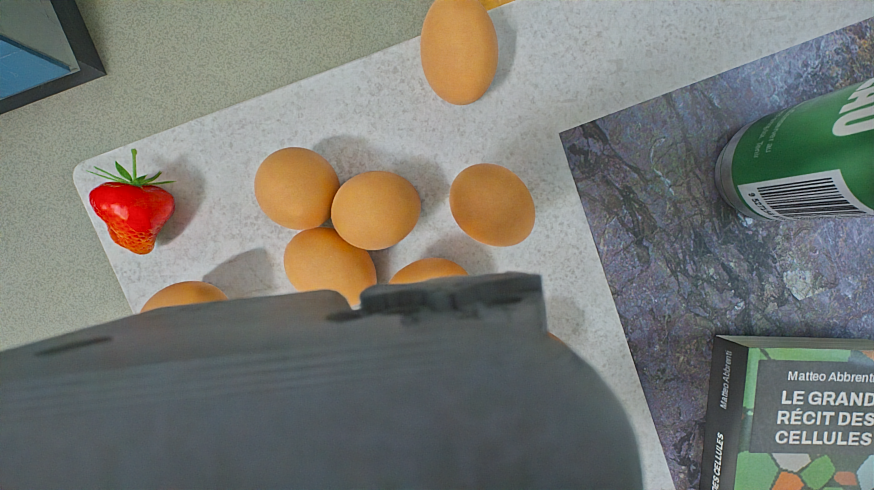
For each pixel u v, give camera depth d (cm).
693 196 20.1
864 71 19.7
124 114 89.4
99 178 19.3
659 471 21.5
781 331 20.8
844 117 13.3
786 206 16.4
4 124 88.9
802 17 19.5
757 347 18.5
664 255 20.3
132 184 17.2
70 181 90.4
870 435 18.9
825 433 18.9
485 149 19.7
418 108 19.4
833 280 20.7
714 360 20.6
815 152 14.2
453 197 16.6
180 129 19.2
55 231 91.3
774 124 16.3
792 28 19.6
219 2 87.9
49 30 76.4
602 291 20.5
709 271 20.4
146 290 19.8
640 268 20.3
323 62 89.6
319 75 19.2
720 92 19.6
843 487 19.1
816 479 19.1
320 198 15.4
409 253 20.0
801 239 20.4
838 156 13.4
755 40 19.6
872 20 19.5
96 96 88.9
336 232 17.1
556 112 19.6
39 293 92.5
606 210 20.0
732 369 19.3
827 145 13.7
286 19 88.6
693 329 20.7
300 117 19.3
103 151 90.0
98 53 88.1
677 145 19.8
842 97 13.8
